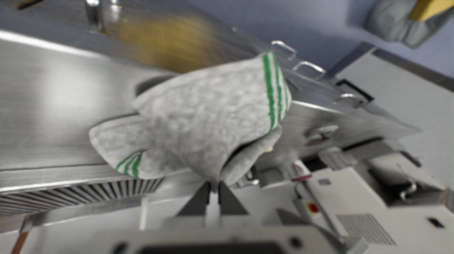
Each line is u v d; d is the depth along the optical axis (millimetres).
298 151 529
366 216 676
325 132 330
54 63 88
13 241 368
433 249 522
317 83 546
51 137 149
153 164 147
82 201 335
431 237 527
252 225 95
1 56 79
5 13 80
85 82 104
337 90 665
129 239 74
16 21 79
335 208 781
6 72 87
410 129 662
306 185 987
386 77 1003
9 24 76
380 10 868
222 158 157
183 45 227
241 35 574
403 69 940
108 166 238
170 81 115
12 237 372
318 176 865
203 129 145
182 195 593
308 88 408
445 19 780
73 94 110
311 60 1181
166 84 115
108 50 97
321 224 813
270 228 83
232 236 69
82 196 292
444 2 108
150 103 117
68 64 91
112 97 121
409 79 916
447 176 781
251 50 442
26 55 81
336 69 1263
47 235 397
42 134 142
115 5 216
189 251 59
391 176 796
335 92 584
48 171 203
